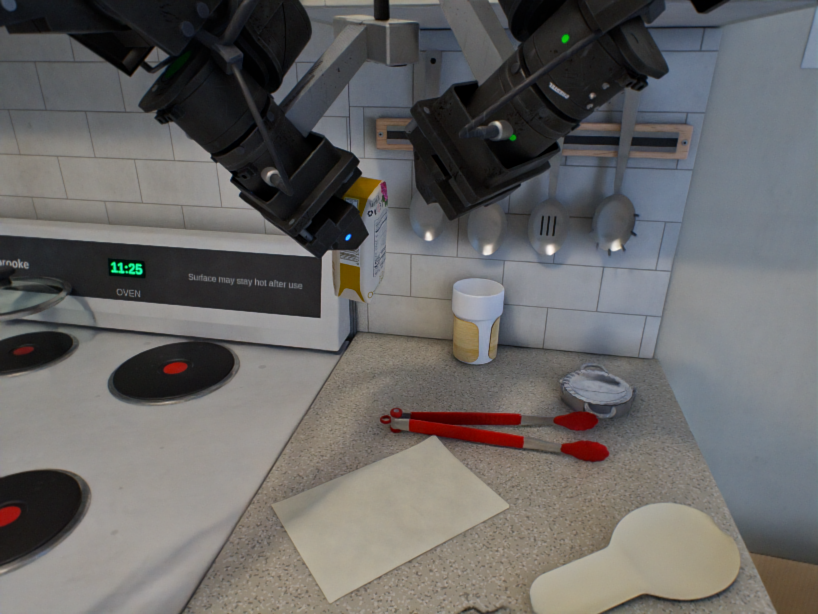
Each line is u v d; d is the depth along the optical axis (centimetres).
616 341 89.8
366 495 61.0
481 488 62.0
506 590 50.1
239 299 91.7
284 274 89.4
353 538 55.4
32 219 103.2
